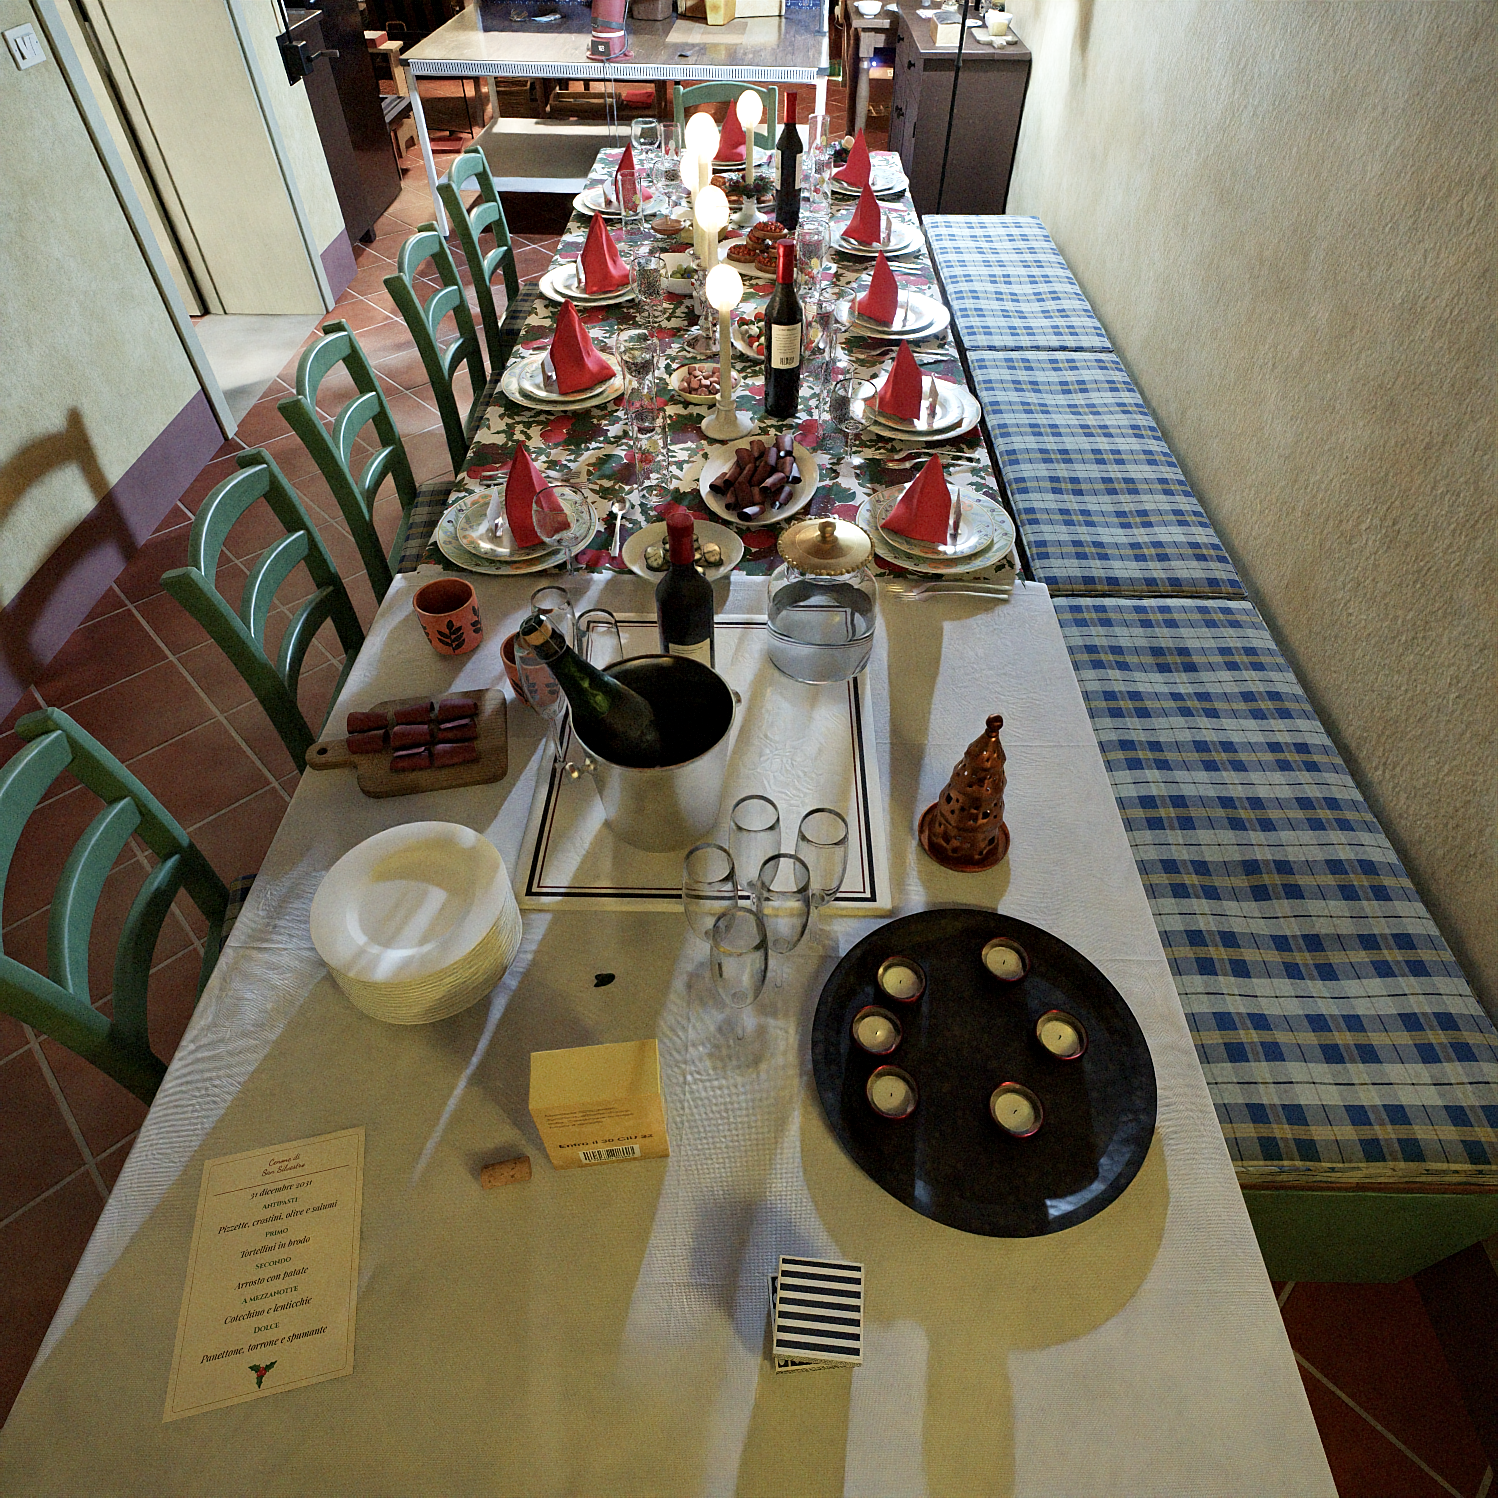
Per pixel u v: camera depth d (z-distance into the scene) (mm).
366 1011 969
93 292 2634
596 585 1501
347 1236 845
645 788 1019
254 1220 854
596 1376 775
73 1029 1036
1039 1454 742
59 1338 790
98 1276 823
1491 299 1379
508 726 1286
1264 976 1330
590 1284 821
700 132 1782
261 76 3453
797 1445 745
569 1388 769
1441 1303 1447
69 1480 726
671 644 1196
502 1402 763
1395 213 1593
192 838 2097
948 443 1819
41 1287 1487
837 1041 971
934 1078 947
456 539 1560
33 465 2428
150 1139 903
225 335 3865
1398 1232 1309
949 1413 760
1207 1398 768
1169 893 1416
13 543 2367
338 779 1218
